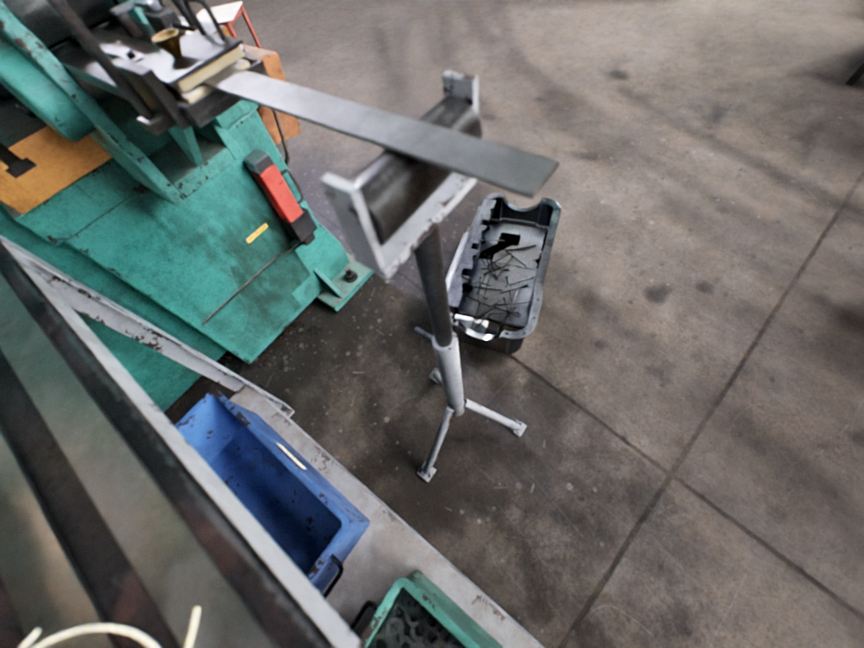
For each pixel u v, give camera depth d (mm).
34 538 229
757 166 1360
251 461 820
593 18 2158
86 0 456
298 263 1141
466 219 1434
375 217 234
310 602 218
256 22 2955
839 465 841
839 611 717
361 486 763
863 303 1031
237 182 856
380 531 713
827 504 807
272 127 1011
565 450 942
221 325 1015
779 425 902
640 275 1185
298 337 1252
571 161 1524
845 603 722
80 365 301
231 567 207
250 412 833
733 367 991
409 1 2717
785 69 1640
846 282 1071
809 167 1321
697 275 1155
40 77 445
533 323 937
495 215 1271
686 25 1964
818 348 985
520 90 1864
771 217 1230
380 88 2086
